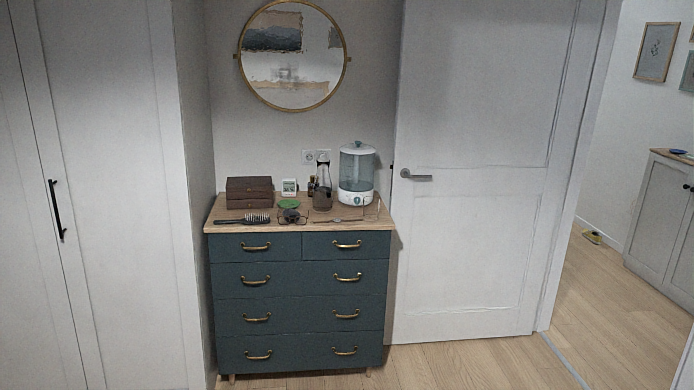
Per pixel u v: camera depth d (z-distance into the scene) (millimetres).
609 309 3009
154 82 1565
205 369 2019
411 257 2415
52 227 1695
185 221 1746
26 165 1606
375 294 2105
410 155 2199
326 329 2141
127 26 1495
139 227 1742
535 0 2041
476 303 2585
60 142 1598
